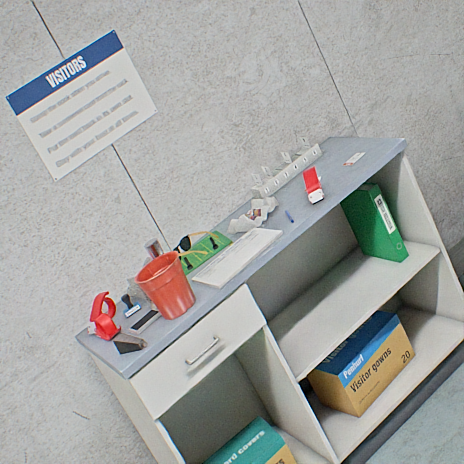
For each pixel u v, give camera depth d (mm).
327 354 3179
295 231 3015
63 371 3172
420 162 4010
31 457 3133
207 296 2883
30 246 3071
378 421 3336
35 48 3025
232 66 3445
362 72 3791
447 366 3547
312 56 3644
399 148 3235
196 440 3456
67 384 3184
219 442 3514
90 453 3254
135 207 3272
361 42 3775
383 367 3467
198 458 3467
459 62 4090
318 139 3694
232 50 3440
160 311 2861
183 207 3379
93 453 3260
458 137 4125
